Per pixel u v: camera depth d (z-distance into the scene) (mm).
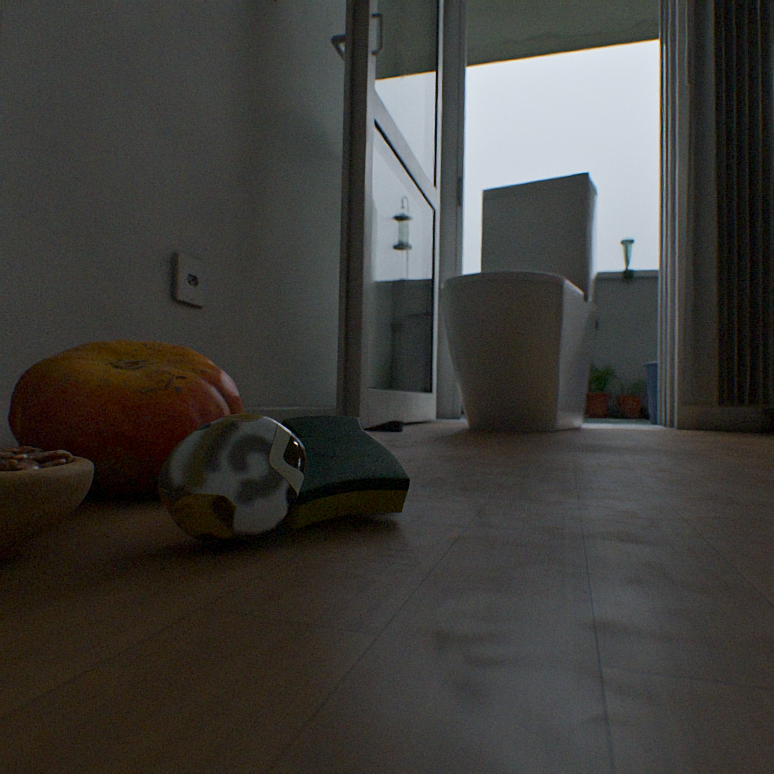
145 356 498
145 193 990
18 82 756
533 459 837
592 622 211
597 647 189
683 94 2110
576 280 1930
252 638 191
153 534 331
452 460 798
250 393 1330
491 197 2090
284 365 1489
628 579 264
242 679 162
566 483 587
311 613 214
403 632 198
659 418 2377
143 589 236
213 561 280
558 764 127
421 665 174
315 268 1665
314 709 147
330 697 154
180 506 291
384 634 196
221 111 1203
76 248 852
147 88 990
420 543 325
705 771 125
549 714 147
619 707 151
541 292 1586
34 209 783
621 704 153
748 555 311
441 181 2679
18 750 127
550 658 180
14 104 751
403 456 842
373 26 1543
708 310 1892
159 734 135
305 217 1597
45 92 796
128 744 130
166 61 1036
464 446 1062
